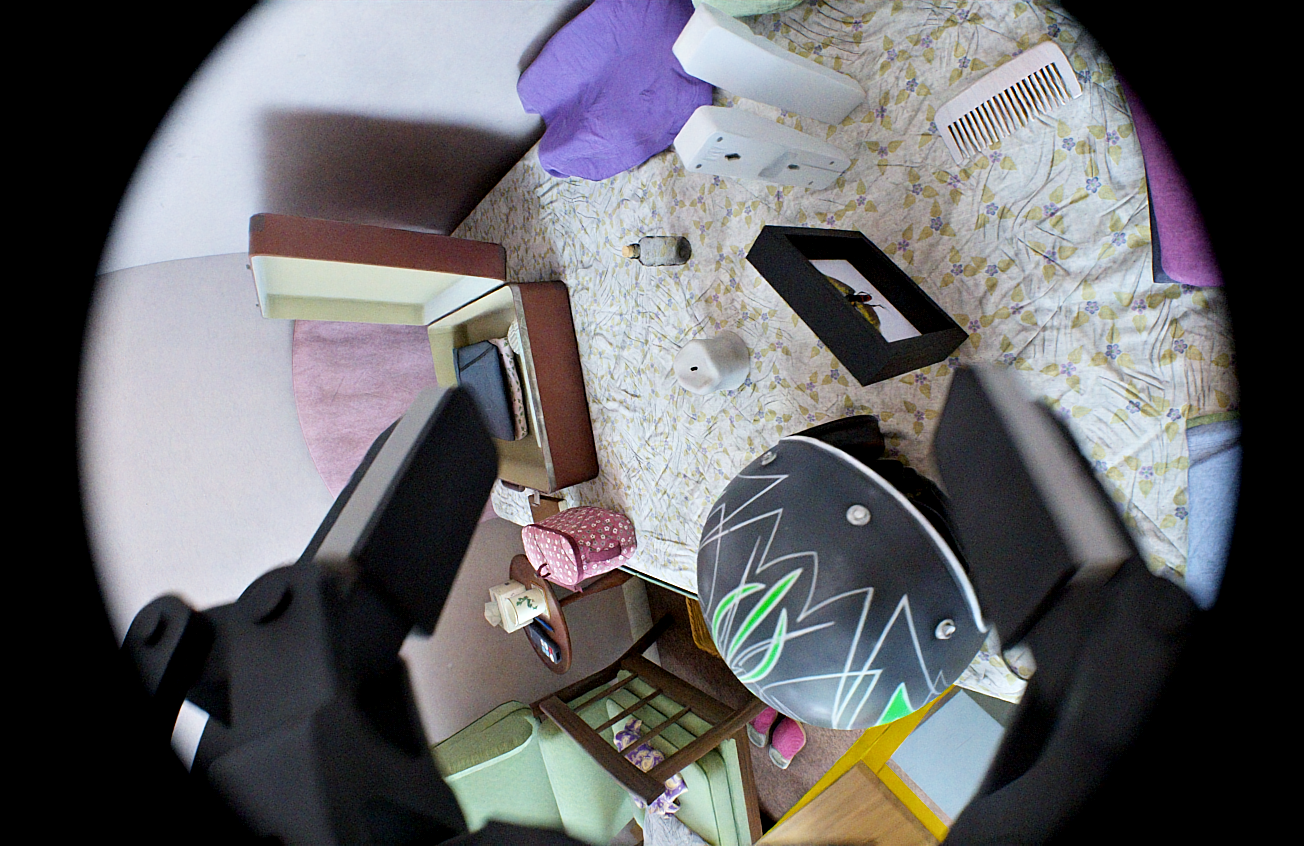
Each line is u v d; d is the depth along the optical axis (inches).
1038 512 2.12
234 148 30.06
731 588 14.71
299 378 51.36
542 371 36.77
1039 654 2.15
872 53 17.47
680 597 74.73
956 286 17.40
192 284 46.63
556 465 37.70
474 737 54.87
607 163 29.75
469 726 57.27
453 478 3.24
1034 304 15.55
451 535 3.19
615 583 66.70
